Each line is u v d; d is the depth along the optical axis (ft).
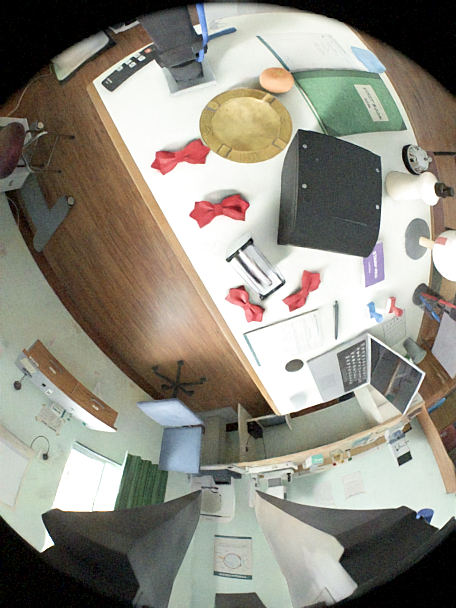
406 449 2.903
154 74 0.475
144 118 0.698
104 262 3.713
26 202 2.257
